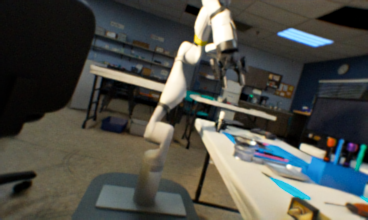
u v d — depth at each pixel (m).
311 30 4.663
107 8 6.138
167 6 5.411
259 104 6.772
